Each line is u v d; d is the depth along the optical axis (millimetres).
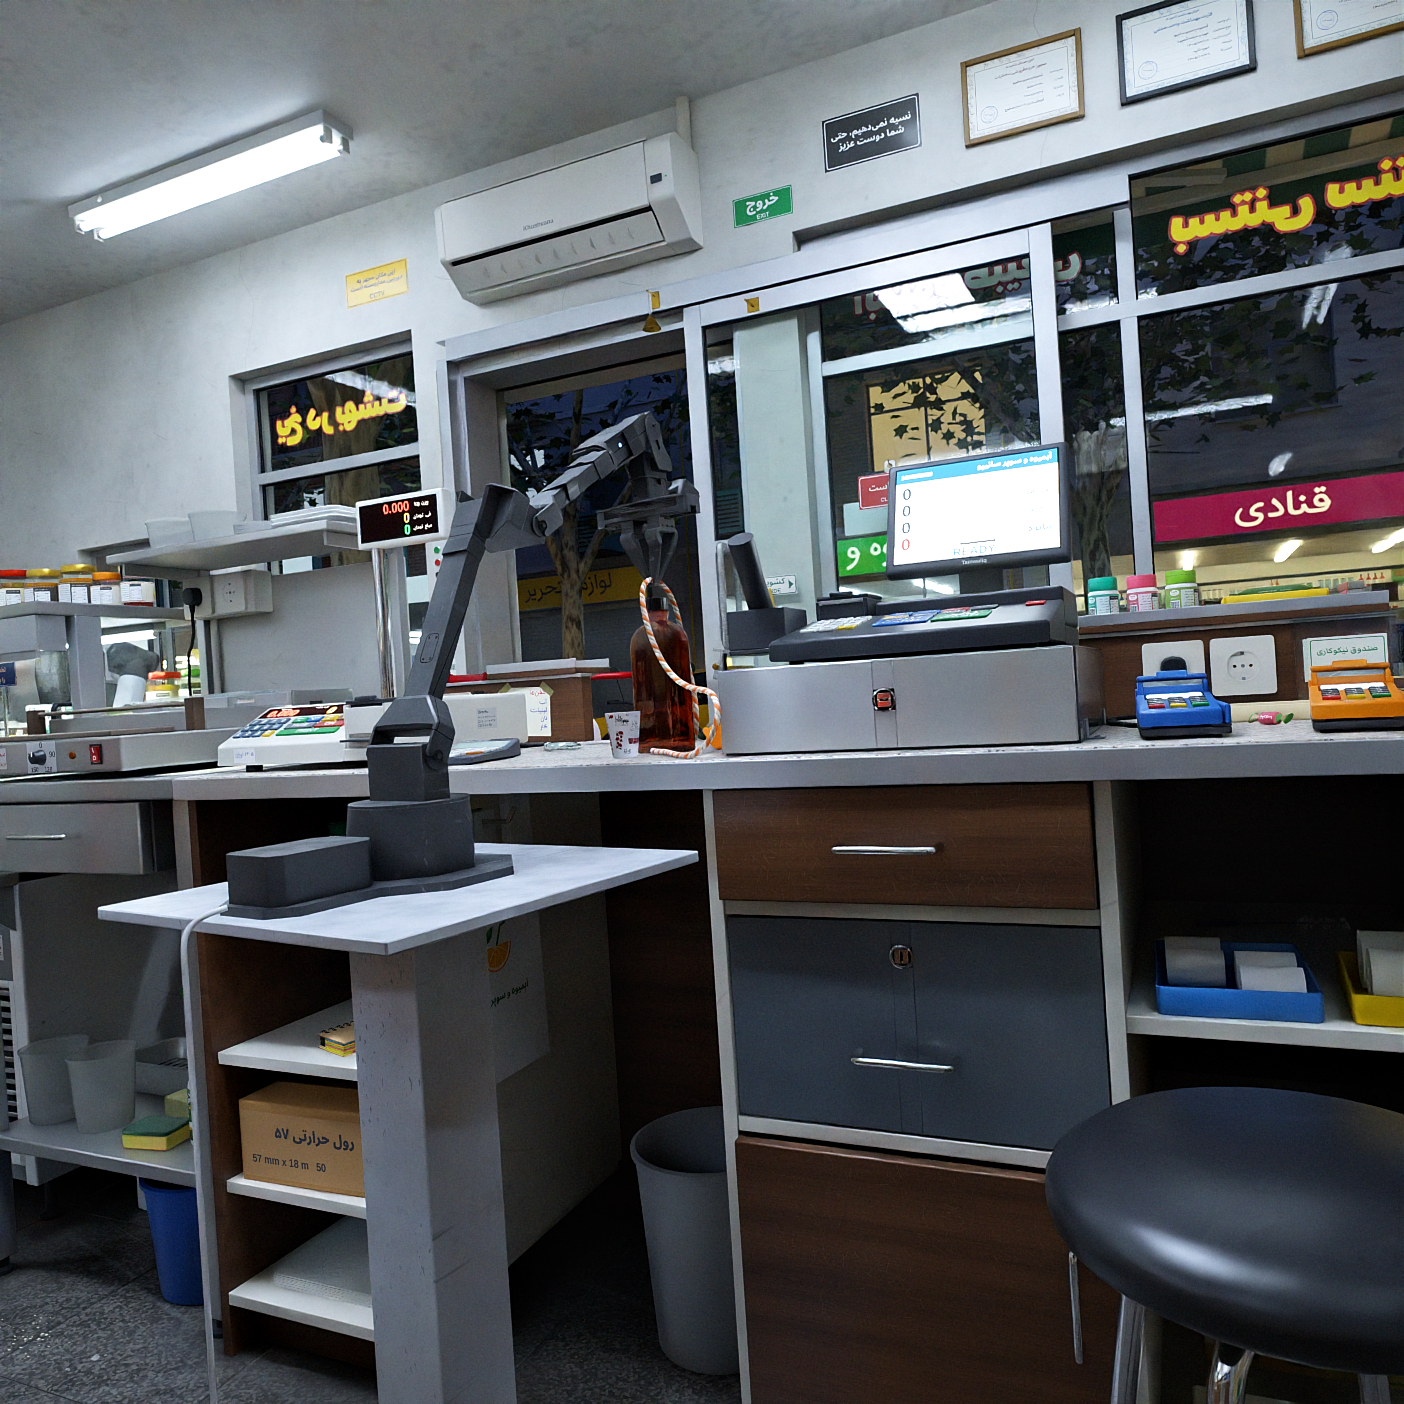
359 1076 1081
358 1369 1572
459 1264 1057
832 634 1279
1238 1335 616
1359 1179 711
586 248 3429
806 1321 1204
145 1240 2008
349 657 2242
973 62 3017
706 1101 1925
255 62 3063
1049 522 1403
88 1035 2154
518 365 3721
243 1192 1613
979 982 1132
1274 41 2718
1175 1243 659
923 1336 1147
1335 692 1063
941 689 1153
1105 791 1069
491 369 3759
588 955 1932
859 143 3177
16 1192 2257
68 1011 2119
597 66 3188
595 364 3764
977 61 3012
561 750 1704
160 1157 1756
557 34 3023
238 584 2251
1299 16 2679
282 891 925
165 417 4455
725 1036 1255
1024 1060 1115
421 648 1134
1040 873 1081
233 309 4272
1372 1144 760
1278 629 1514
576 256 3460
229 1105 1641
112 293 4567
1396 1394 1238
